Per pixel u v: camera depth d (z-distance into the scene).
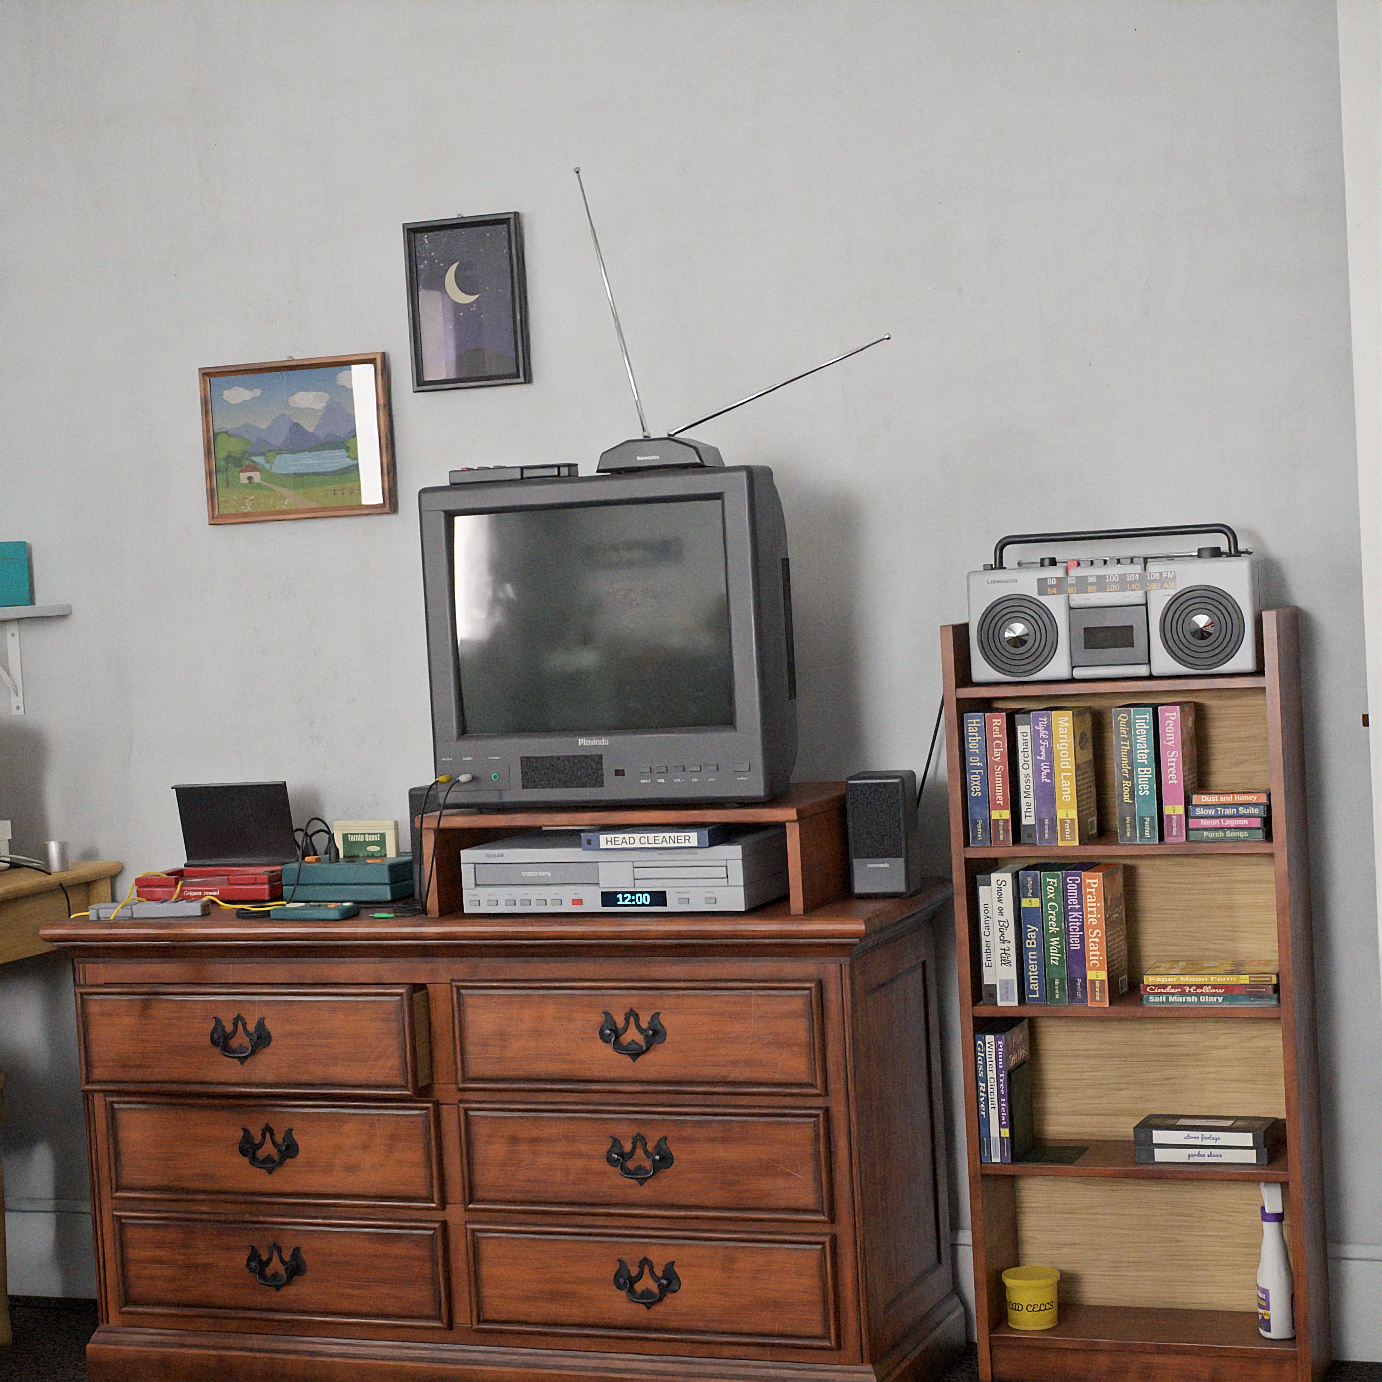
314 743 4.684
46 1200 4.922
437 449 4.568
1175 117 4.106
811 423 4.336
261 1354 4.231
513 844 4.104
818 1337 3.912
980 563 4.255
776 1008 3.901
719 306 4.378
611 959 3.998
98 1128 4.325
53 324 4.812
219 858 4.582
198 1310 4.269
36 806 4.889
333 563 4.649
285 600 4.686
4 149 4.824
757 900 3.959
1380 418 3.871
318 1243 4.187
